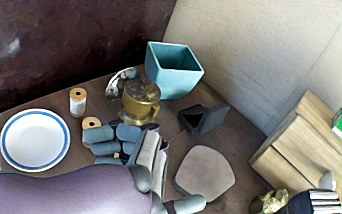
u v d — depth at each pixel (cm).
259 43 43.3
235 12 44.3
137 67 49.9
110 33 44.3
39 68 36.4
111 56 49.4
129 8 43.2
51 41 34.8
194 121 41.8
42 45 33.8
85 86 40.6
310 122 29.7
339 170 27.3
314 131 29.0
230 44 47.9
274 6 38.3
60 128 31.0
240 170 38.4
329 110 34.7
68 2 32.1
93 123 31.4
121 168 10.9
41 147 28.4
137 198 10.6
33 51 33.1
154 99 30.3
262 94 46.6
